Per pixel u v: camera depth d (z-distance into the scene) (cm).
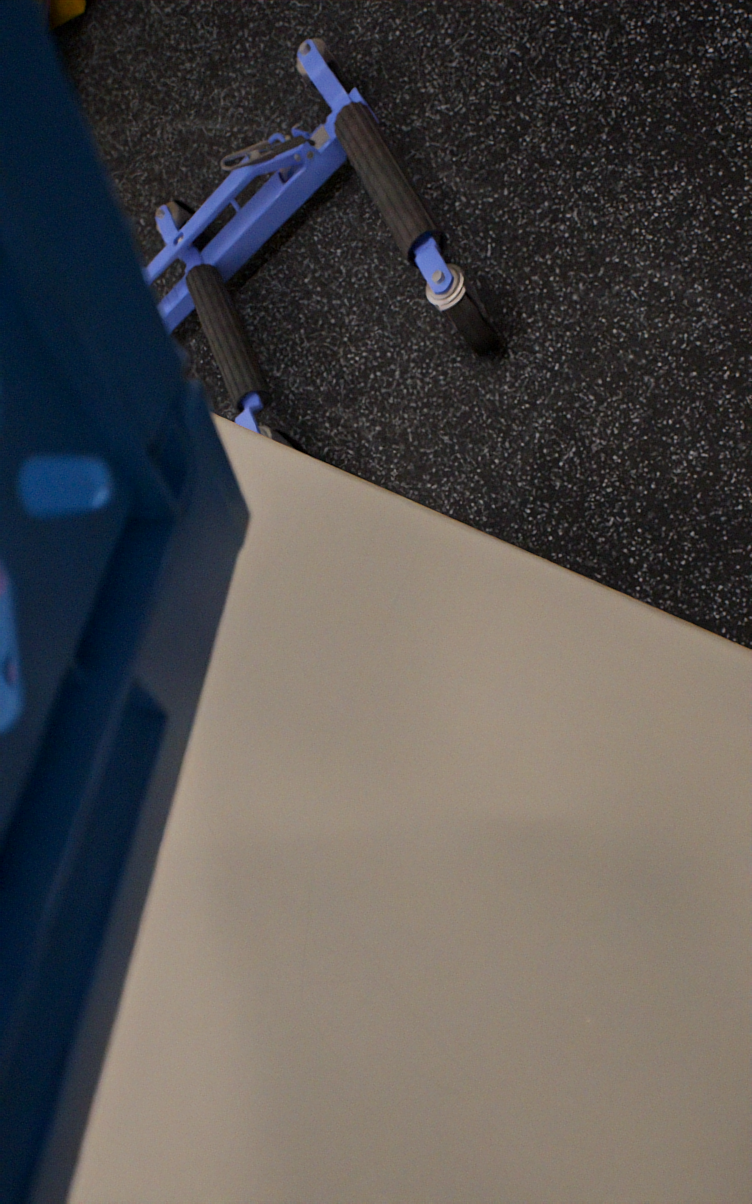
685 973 19.3
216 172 147.8
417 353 115.0
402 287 118.3
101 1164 30.3
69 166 5.8
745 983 18.6
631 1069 19.8
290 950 26.4
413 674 25.0
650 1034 19.6
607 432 96.6
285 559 28.8
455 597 24.5
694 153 94.9
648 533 92.1
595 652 21.7
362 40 130.0
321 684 27.1
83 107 178.8
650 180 97.7
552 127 106.8
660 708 20.5
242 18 149.3
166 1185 28.2
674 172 96.0
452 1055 22.6
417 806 24.3
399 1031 23.6
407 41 124.1
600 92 103.3
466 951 22.7
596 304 99.7
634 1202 19.3
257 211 126.1
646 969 19.9
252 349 135.7
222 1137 27.0
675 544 90.2
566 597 22.4
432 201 117.1
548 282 104.1
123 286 6.8
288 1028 26.0
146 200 159.8
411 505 25.9
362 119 111.7
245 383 118.7
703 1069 18.8
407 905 24.0
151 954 30.2
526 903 21.9
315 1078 25.2
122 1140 29.8
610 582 94.0
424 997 23.3
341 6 133.9
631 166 99.4
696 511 89.3
